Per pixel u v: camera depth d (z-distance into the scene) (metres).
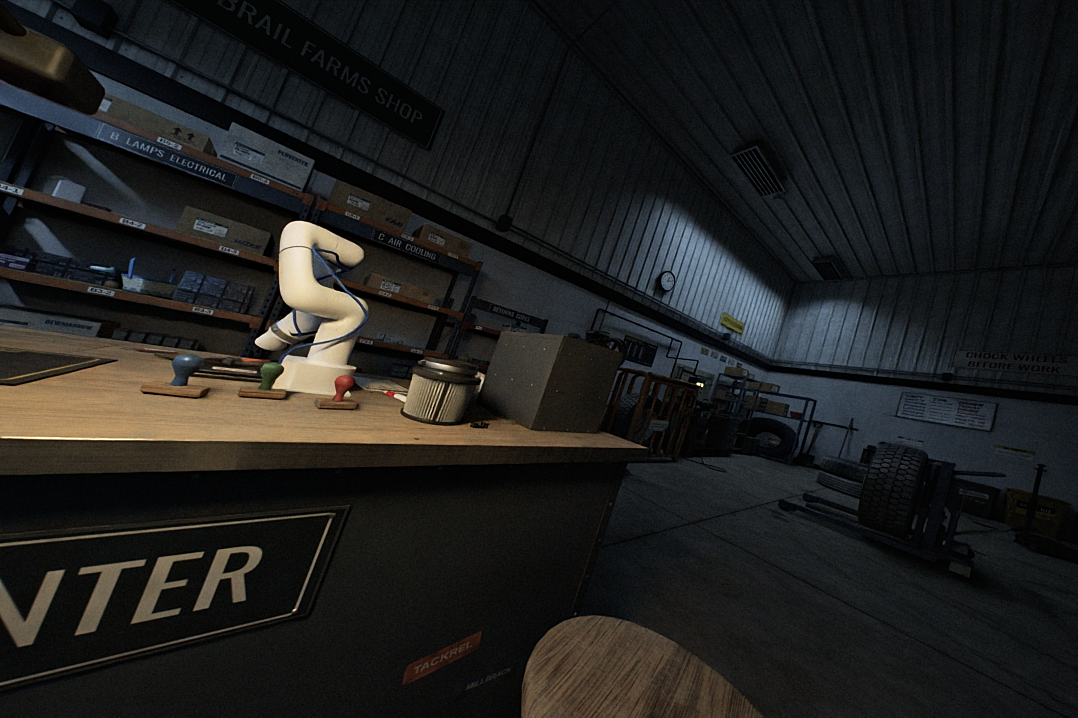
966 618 1.753
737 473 4.392
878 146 3.852
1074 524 4.403
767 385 6.883
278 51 2.112
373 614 0.495
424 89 2.660
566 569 0.745
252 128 2.095
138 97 1.828
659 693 0.402
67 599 0.313
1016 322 5.460
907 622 1.594
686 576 1.597
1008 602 2.067
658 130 4.256
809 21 2.784
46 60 0.397
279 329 0.743
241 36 2.007
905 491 2.565
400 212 2.263
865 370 6.640
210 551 0.370
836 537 2.628
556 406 0.765
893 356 6.427
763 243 6.540
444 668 0.587
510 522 0.627
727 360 6.580
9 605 0.293
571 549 0.745
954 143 3.614
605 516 0.799
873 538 2.633
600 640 0.463
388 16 2.448
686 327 5.462
